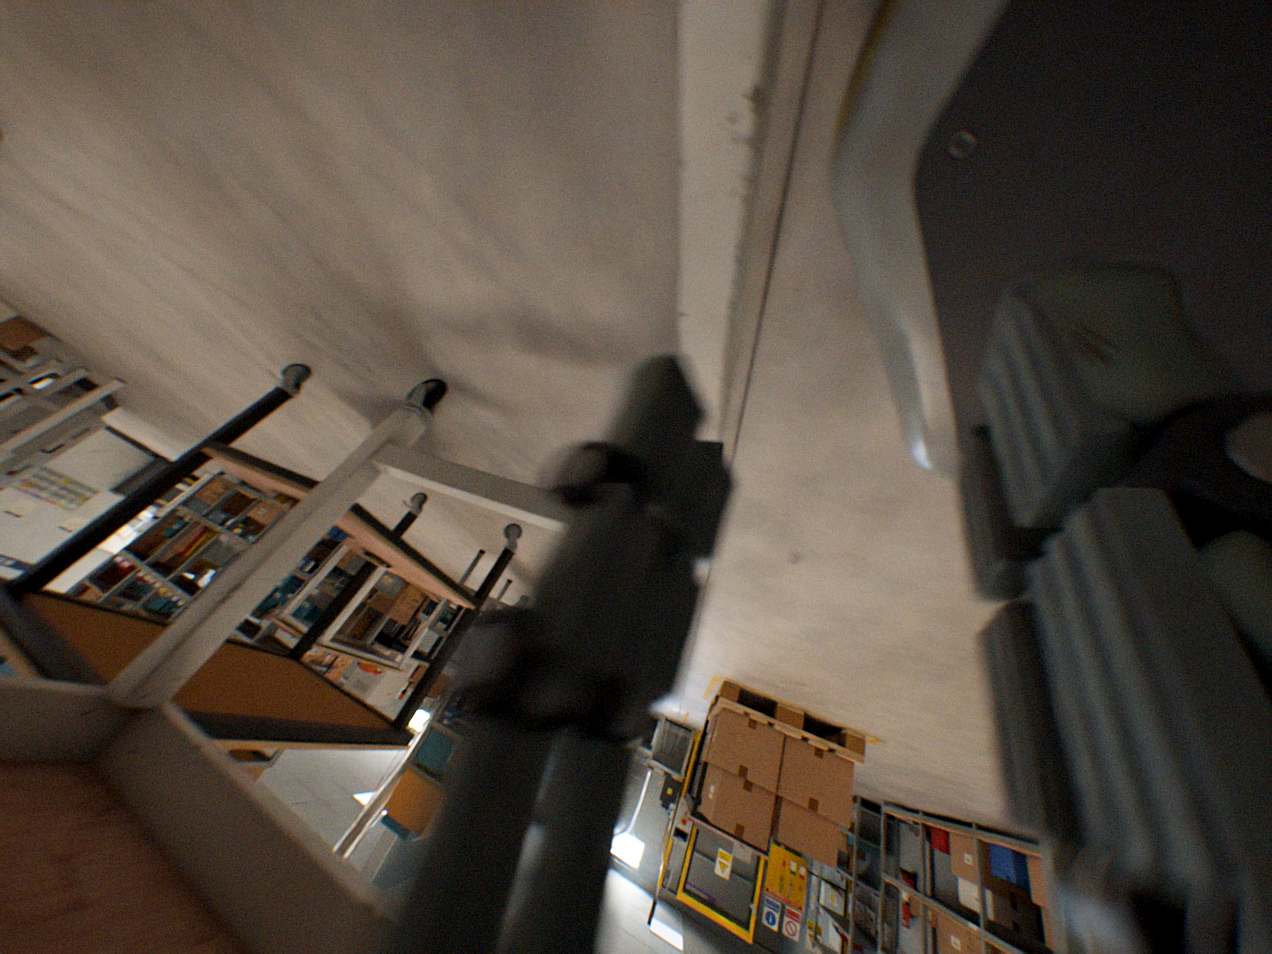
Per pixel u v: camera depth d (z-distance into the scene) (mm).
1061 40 106
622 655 60
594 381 667
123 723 480
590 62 333
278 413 1595
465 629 56
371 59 398
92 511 6212
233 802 414
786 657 1451
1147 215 125
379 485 1863
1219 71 99
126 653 685
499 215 487
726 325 261
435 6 342
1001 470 59
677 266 450
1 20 541
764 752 2019
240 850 386
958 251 153
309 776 5330
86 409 3078
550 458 949
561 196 438
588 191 422
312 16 386
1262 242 119
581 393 706
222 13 417
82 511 6110
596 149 386
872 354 439
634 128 359
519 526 1456
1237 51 96
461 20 343
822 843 1870
